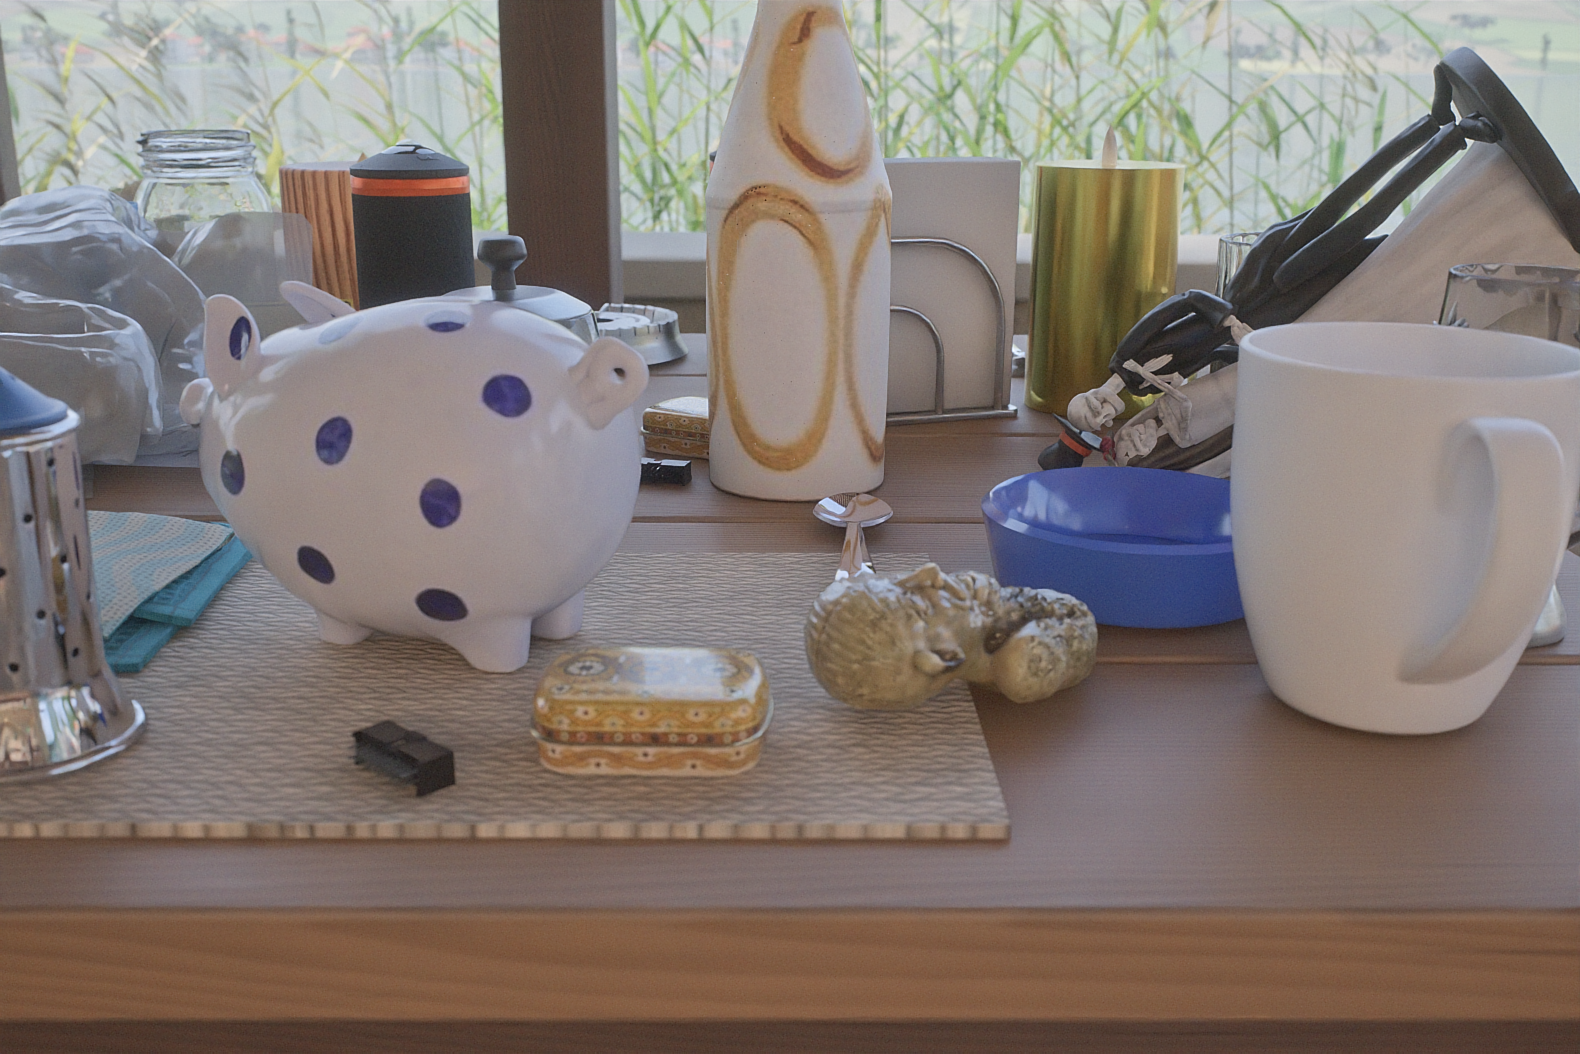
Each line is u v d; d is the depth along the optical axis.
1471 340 0.444
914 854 0.355
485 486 0.411
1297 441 0.396
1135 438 0.648
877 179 0.619
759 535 0.595
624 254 2.171
